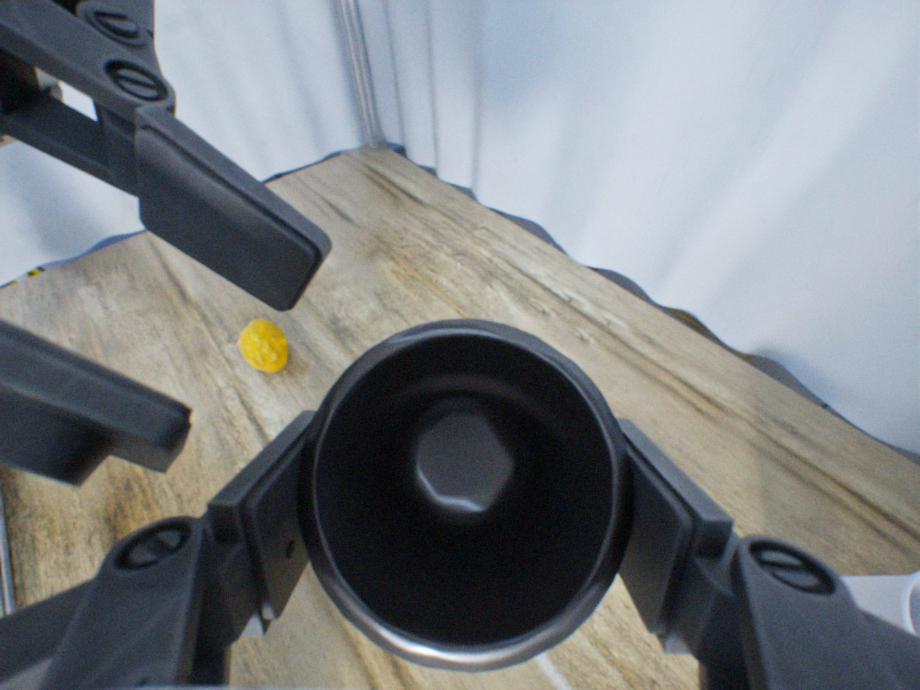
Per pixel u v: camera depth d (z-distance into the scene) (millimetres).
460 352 90
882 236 335
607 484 75
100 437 51
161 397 50
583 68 459
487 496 119
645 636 322
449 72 609
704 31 350
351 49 713
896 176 307
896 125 297
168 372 500
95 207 641
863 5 272
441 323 80
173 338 536
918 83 280
